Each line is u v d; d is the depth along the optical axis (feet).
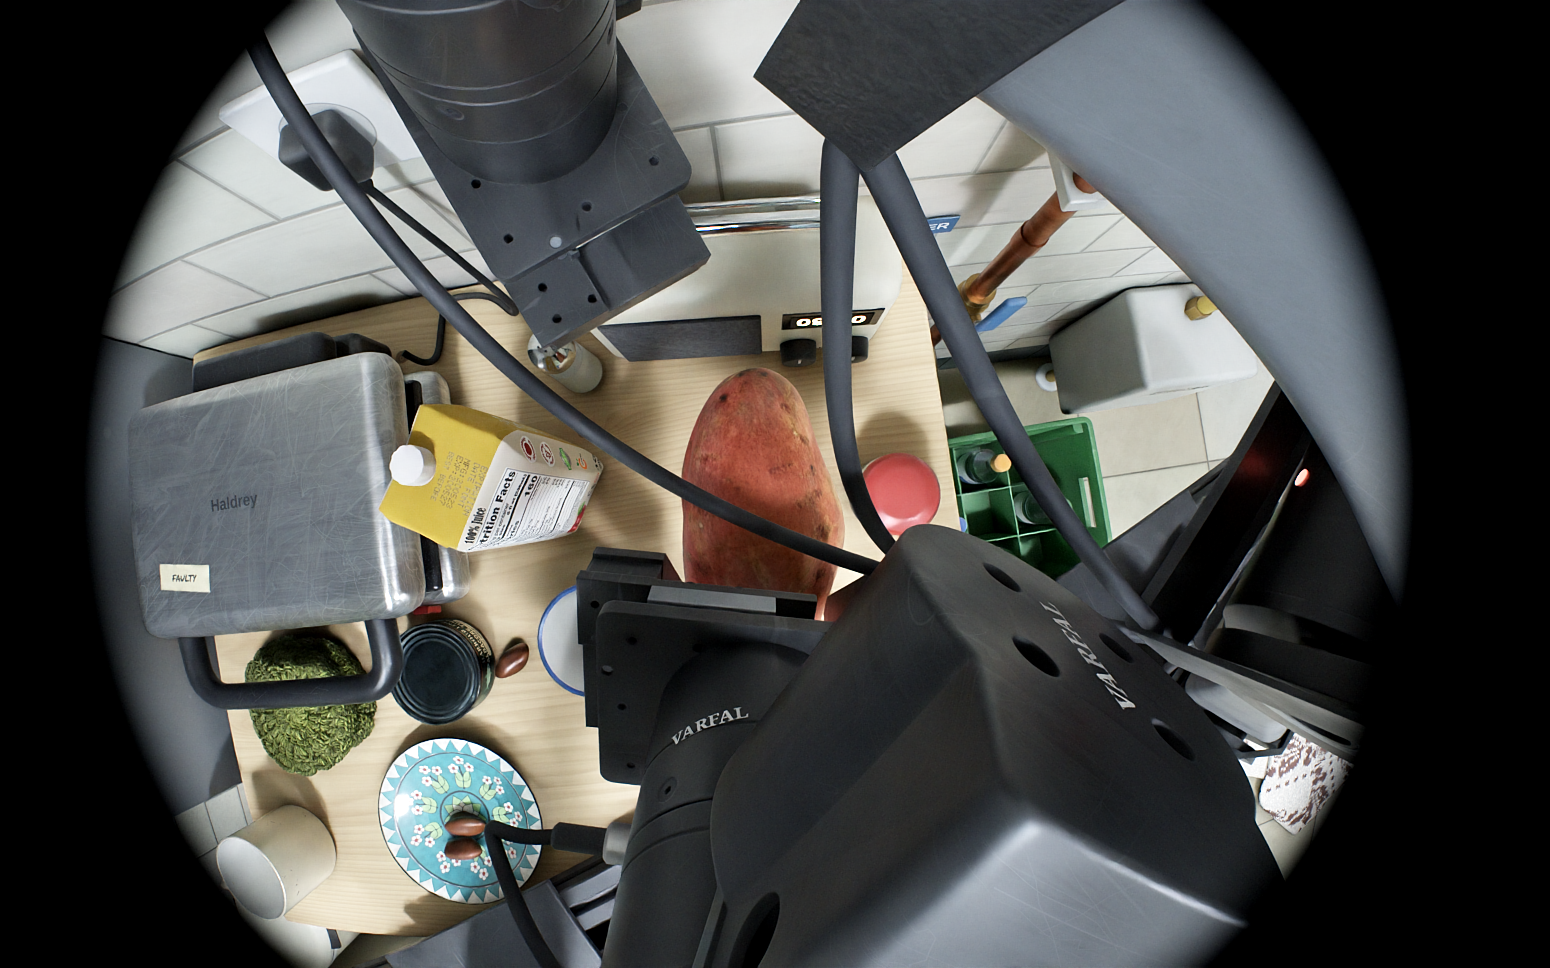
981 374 0.247
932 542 0.283
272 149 0.875
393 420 1.287
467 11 0.292
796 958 0.177
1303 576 0.352
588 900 1.454
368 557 1.233
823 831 0.220
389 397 1.283
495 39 0.326
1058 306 2.772
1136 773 0.177
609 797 1.571
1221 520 0.424
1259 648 0.358
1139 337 2.516
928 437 1.578
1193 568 0.428
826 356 0.267
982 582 0.269
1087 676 0.232
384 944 3.483
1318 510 0.365
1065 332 3.131
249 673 1.516
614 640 0.567
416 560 1.296
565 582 1.596
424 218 1.277
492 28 0.315
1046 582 0.330
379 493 1.246
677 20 0.841
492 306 1.631
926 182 1.457
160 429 1.265
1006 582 0.302
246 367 1.336
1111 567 0.355
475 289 1.634
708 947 0.240
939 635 0.209
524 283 0.632
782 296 1.173
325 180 0.896
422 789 1.561
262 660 1.514
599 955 1.410
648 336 1.300
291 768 1.458
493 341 0.396
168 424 1.264
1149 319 2.508
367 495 1.239
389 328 1.639
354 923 1.581
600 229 0.597
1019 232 1.492
